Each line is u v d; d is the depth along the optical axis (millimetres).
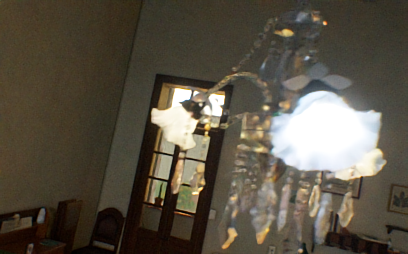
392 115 4110
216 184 4426
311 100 477
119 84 4686
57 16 3206
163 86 4826
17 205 3135
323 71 532
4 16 2617
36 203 3398
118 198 4660
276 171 728
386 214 4007
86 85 3894
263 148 745
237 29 4595
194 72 4646
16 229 3018
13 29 2725
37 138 3239
